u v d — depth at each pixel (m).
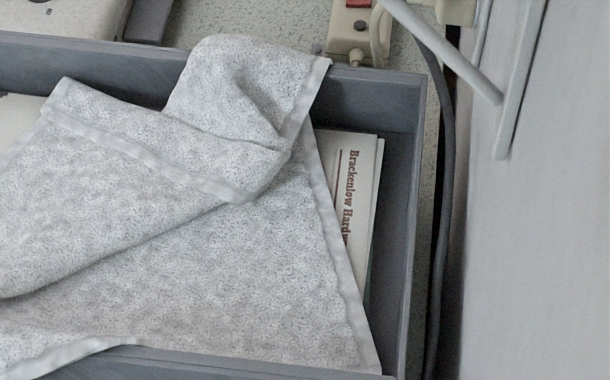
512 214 0.498
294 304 0.704
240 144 0.748
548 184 0.405
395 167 0.800
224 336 0.688
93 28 0.880
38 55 0.803
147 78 0.808
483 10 0.726
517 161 0.501
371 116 0.810
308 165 0.776
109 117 0.788
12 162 0.772
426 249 0.840
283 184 0.765
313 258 0.727
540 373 0.376
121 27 0.942
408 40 0.984
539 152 0.436
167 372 0.628
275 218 0.747
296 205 0.754
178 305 0.701
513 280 0.470
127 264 0.720
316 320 0.697
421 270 0.828
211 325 0.693
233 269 0.720
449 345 0.755
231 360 0.628
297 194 0.760
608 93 0.315
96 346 0.621
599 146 0.319
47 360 0.622
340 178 0.775
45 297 0.701
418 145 0.733
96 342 0.624
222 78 0.755
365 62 0.959
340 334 0.691
